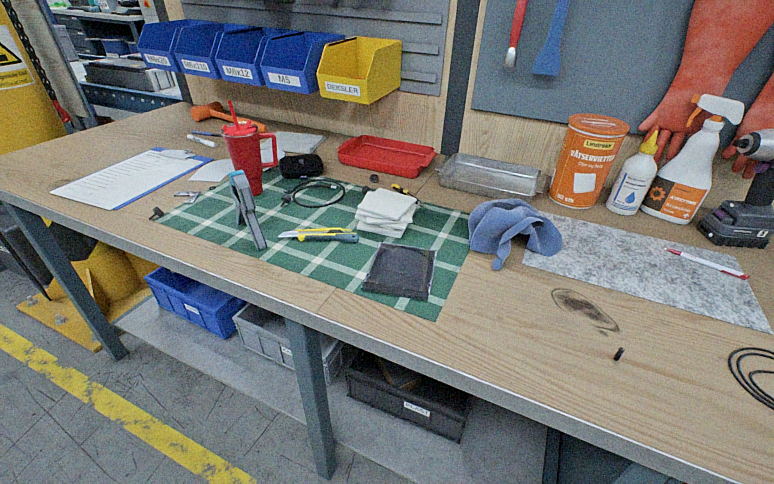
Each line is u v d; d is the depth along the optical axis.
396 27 1.041
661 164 0.952
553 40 0.864
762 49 0.755
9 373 1.494
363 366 1.315
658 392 0.521
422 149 1.163
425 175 1.063
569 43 0.886
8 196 0.929
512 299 0.663
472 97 1.049
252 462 1.252
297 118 1.366
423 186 1.007
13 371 1.502
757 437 0.473
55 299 1.795
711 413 0.498
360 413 1.220
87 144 1.172
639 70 0.857
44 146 1.149
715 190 0.932
